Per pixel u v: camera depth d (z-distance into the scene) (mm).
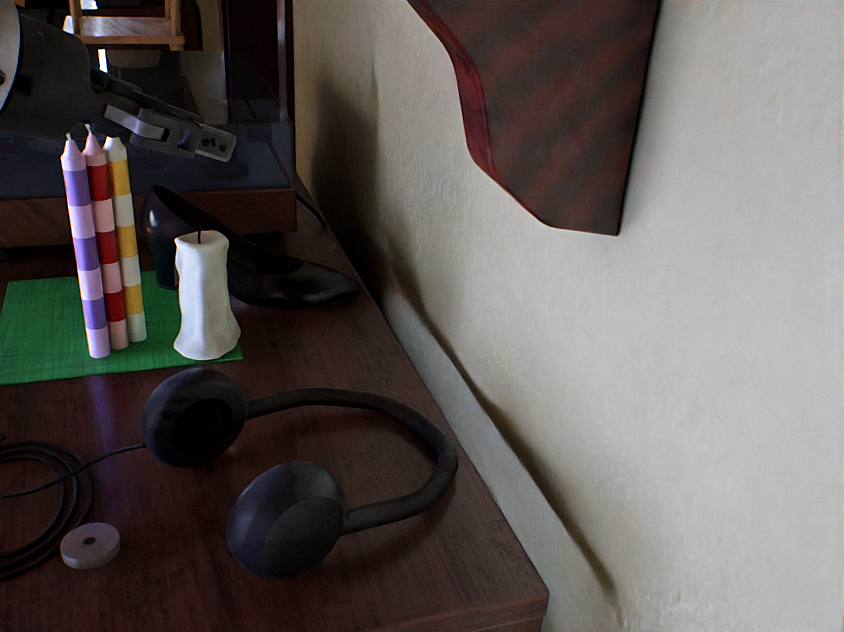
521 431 711
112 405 728
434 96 838
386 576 567
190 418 673
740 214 426
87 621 521
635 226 517
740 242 428
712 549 475
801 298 392
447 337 869
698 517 485
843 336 371
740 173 423
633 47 479
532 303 666
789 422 407
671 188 479
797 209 389
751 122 413
